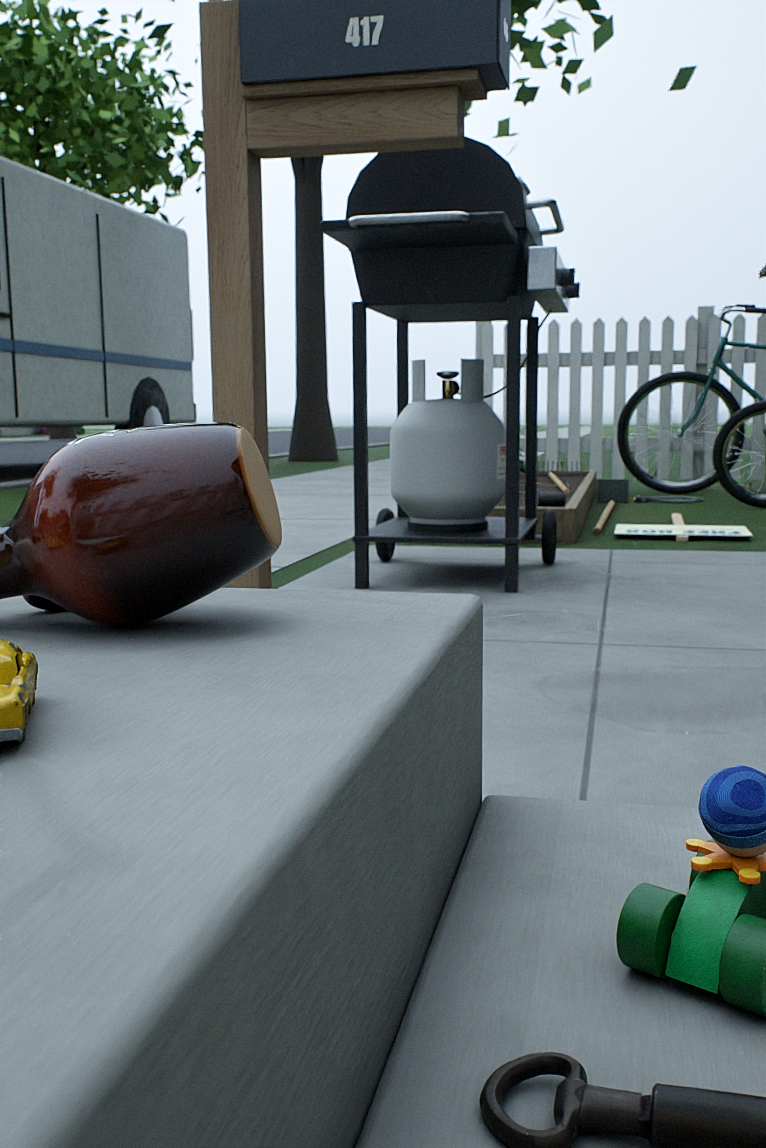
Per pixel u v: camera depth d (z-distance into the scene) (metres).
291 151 2.152
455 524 2.823
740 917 0.523
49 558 0.634
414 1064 0.479
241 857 0.322
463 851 0.725
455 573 3.054
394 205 2.627
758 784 0.540
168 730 0.454
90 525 0.622
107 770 0.403
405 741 0.520
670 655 1.987
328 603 0.763
